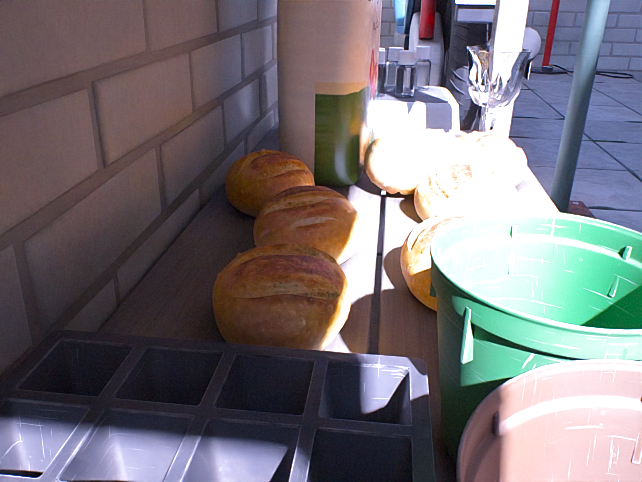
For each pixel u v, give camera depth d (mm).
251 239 593
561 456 217
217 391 297
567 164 1173
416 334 439
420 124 1166
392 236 606
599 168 1543
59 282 392
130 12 471
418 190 628
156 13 528
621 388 212
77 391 347
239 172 638
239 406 330
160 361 335
